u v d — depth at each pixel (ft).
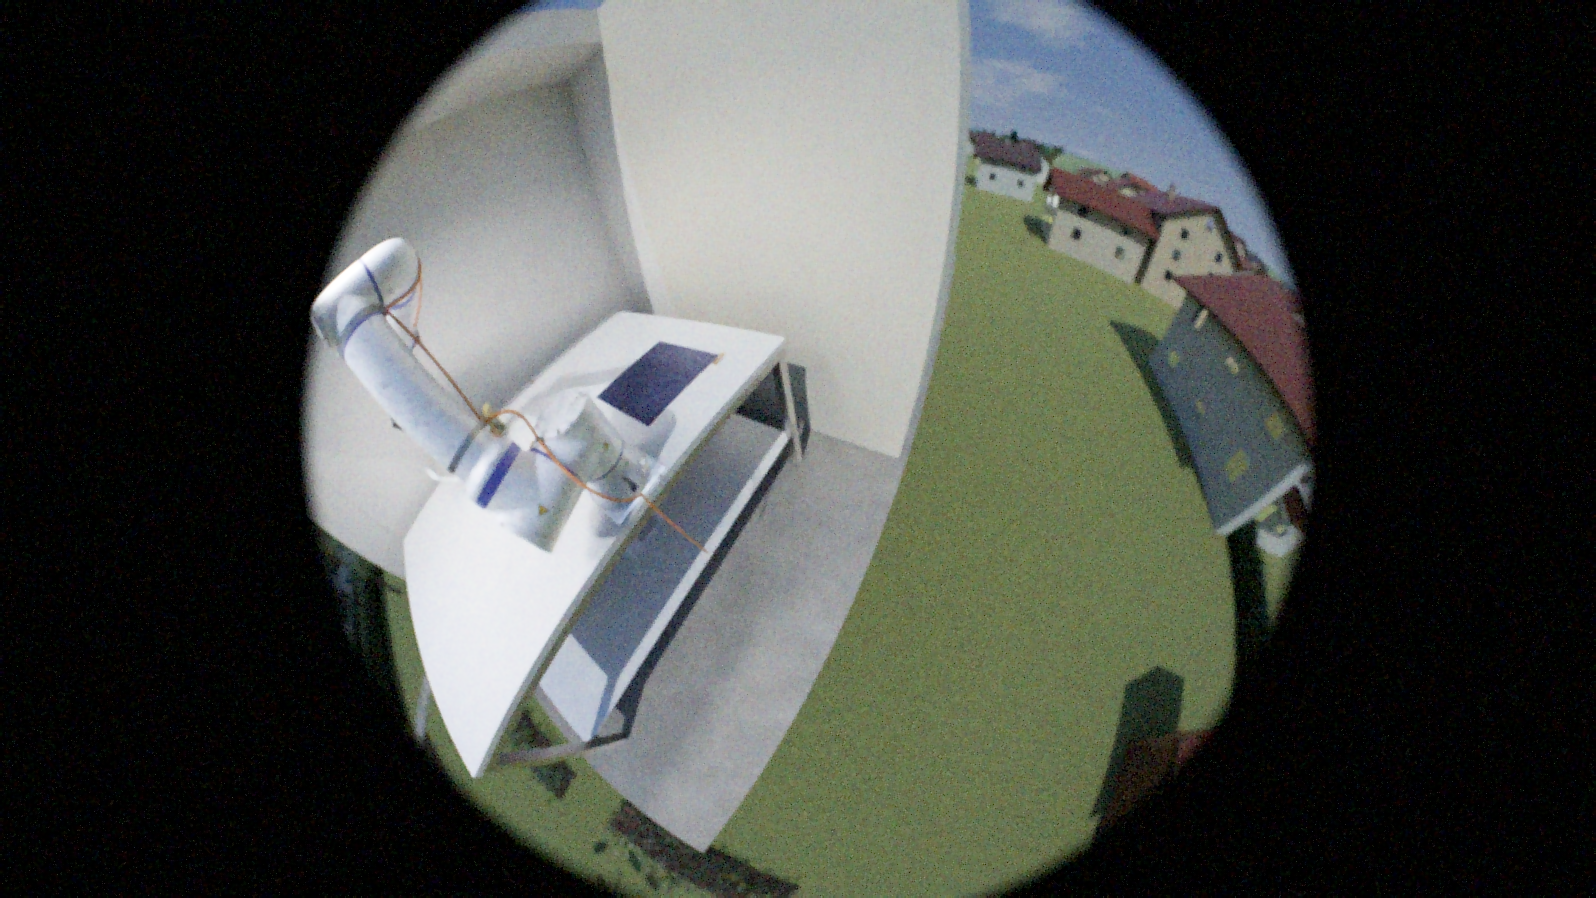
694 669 3.364
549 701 2.550
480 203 1.999
